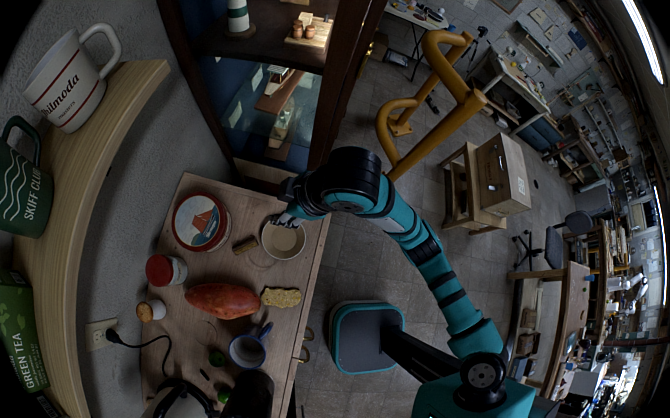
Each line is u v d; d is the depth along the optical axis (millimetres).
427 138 947
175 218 407
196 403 306
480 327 318
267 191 937
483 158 1389
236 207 513
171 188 475
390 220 302
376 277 1452
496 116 2332
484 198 1315
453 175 1692
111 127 113
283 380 420
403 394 1236
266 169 770
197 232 413
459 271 1615
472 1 1301
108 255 262
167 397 225
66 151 91
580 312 964
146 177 360
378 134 1321
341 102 399
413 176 1749
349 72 323
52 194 75
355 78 333
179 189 486
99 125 109
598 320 1161
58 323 52
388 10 1344
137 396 268
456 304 365
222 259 471
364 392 1195
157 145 369
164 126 372
